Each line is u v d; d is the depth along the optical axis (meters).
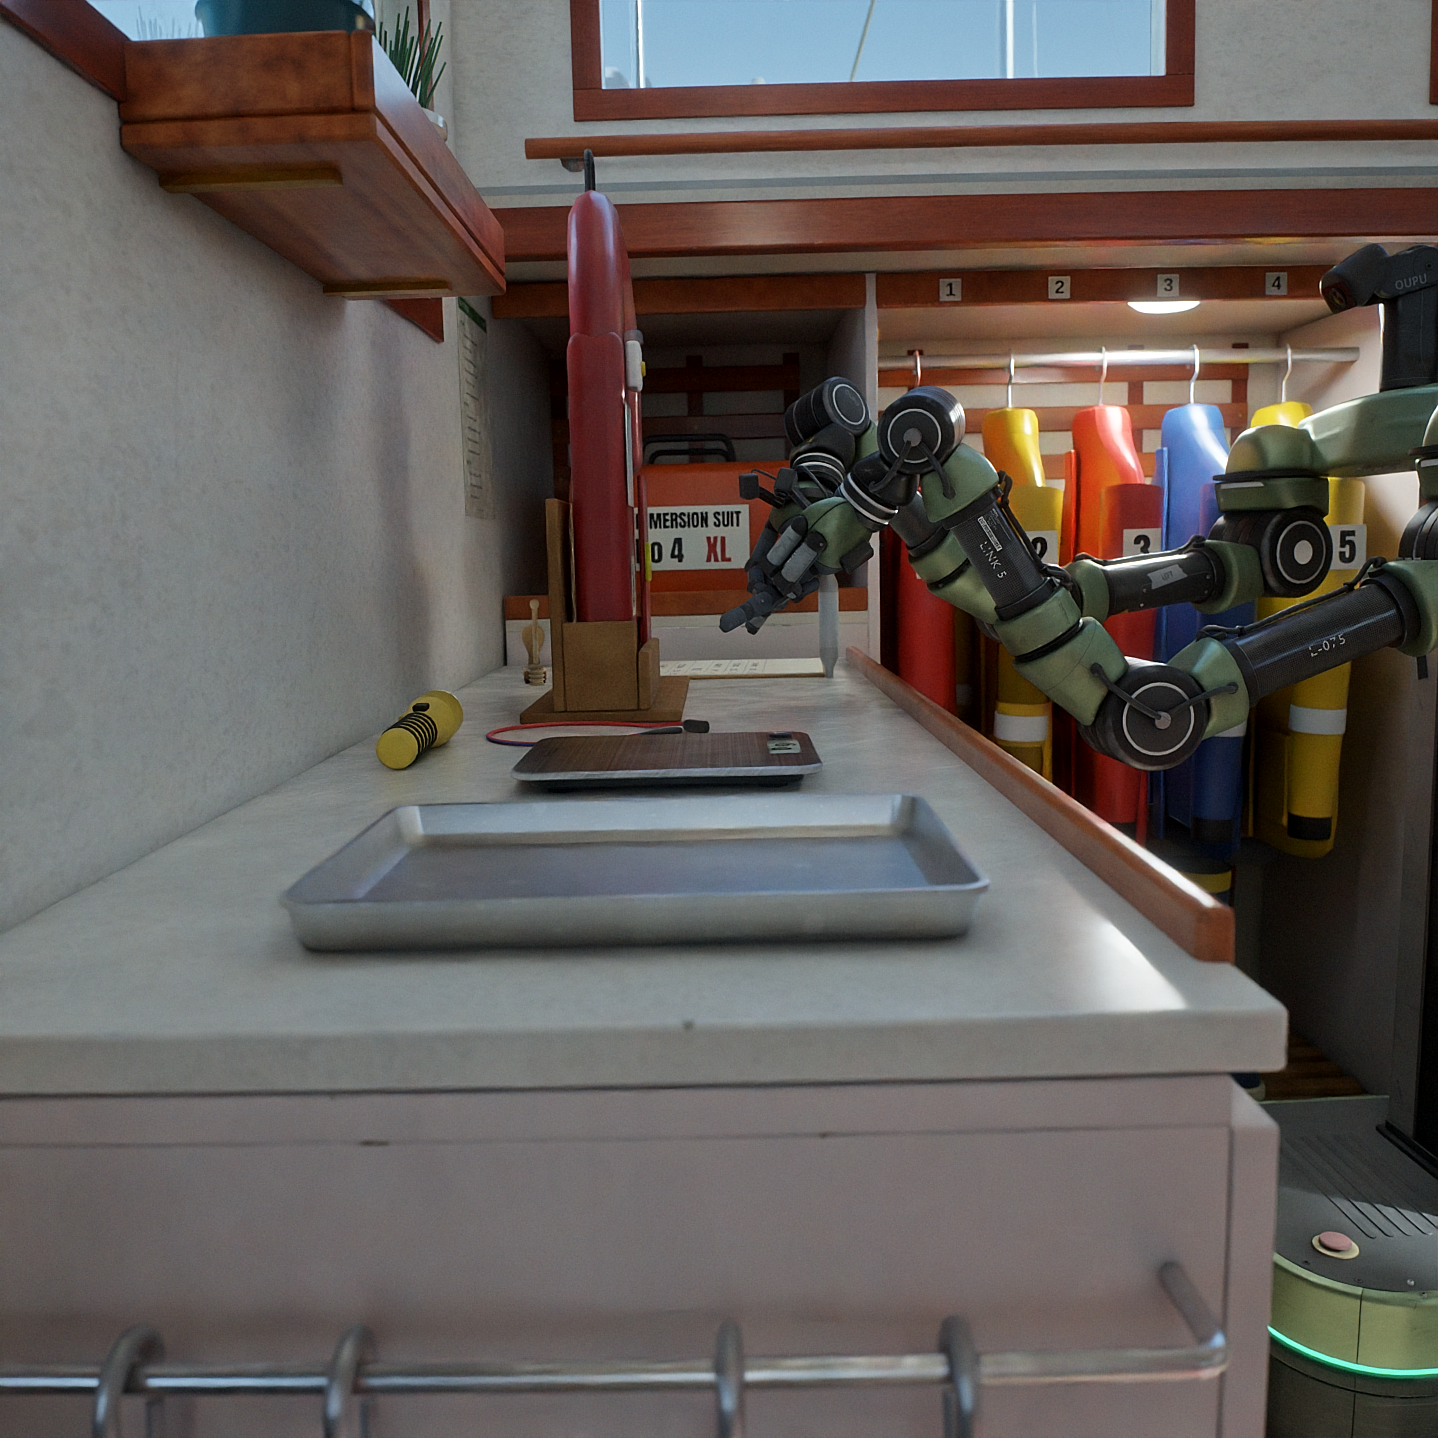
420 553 1.400
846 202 1.631
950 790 0.841
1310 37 1.613
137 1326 0.408
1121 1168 0.443
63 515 0.632
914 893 0.510
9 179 0.585
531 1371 0.396
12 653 0.583
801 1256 0.448
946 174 1.639
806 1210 0.445
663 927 0.517
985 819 0.749
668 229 1.637
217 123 0.694
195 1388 0.396
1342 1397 1.299
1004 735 2.012
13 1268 0.451
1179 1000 0.445
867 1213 0.445
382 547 1.242
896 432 1.116
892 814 0.708
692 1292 0.450
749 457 2.523
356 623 1.147
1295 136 1.584
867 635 1.918
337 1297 0.451
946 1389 0.418
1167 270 1.845
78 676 0.644
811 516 1.159
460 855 0.679
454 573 1.579
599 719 1.211
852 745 1.043
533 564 2.256
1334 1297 1.293
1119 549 1.970
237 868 0.674
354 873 0.614
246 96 0.692
